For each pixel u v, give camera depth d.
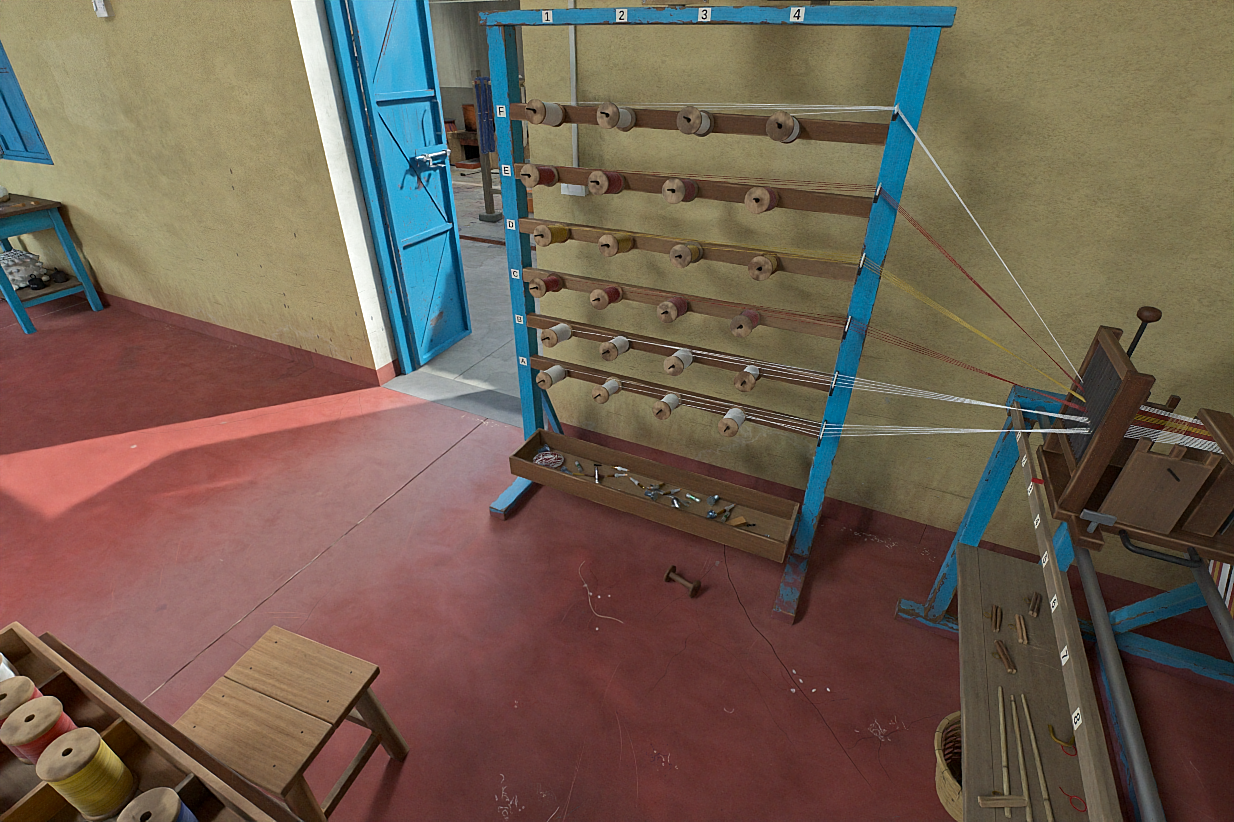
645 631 1.773
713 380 2.141
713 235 1.875
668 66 1.685
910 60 1.199
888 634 1.769
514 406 2.878
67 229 3.715
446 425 2.728
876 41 1.444
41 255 4.072
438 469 2.443
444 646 1.717
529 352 2.065
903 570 1.991
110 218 3.412
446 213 3.134
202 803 0.699
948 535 2.030
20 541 2.037
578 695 1.592
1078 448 0.980
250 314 3.240
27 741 0.654
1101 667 1.620
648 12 1.365
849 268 1.458
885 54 1.449
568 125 1.904
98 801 0.661
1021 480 1.824
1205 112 1.240
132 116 2.858
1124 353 0.900
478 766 1.425
